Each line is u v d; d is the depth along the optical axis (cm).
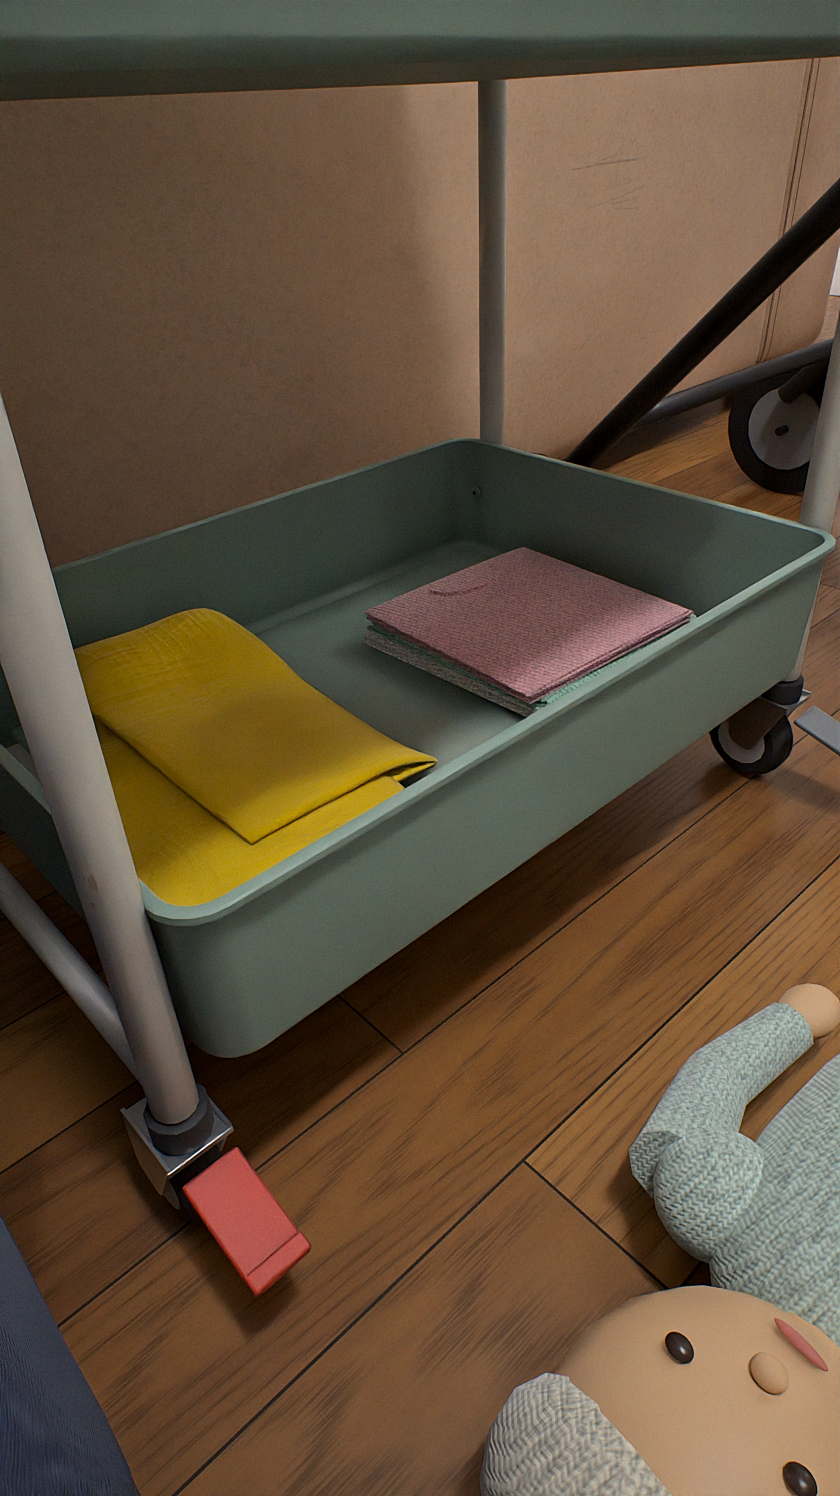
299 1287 39.4
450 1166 43.6
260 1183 37.1
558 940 54.9
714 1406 25.8
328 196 71.9
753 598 49.0
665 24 30.0
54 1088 48.0
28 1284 25.1
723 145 109.5
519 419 100.0
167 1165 36.6
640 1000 51.0
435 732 54.6
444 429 91.7
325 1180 43.3
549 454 106.8
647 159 99.7
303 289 73.4
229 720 51.8
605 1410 26.6
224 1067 48.6
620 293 105.1
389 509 70.9
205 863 42.7
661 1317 28.9
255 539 63.8
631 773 48.8
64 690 25.9
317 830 43.6
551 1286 39.0
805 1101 38.0
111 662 53.6
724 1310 28.8
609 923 55.8
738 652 51.4
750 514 57.8
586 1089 46.6
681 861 60.0
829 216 57.7
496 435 71.9
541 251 92.5
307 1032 50.2
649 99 96.3
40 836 41.3
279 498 63.9
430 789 36.4
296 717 52.0
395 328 82.0
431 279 83.0
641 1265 39.5
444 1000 51.6
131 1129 38.6
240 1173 37.2
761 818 63.2
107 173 59.2
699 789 66.1
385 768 47.2
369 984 52.8
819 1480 24.8
